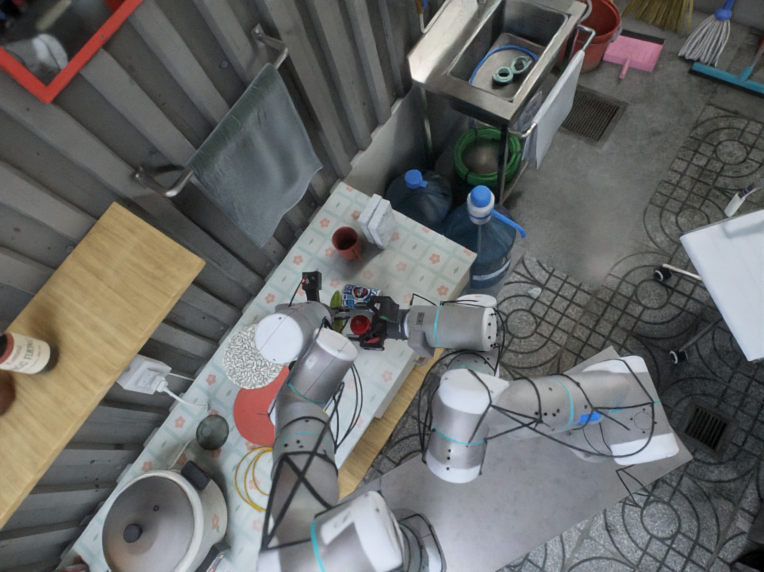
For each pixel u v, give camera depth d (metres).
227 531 1.373
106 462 1.409
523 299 2.255
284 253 1.652
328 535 0.655
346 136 1.656
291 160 1.242
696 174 2.312
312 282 1.159
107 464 1.455
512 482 1.364
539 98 2.149
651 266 2.210
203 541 1.223
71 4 0.752
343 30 1.372
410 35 1.679
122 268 0.940
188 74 1.000
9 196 0.829
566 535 1.933
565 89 1.765
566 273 2.262
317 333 0.979
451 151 2.344
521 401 0.873
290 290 1.576
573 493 1.331
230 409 1.483
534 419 0.863
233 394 1.496
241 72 1.127
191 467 1.288
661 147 2.383
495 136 2.294
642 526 1.902
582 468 1.347
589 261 2.262
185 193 1.182
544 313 2.220
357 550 0.640
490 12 1.775
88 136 0.891
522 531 1.322
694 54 2.447
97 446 1.357
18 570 1.344
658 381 2.055
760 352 1.580
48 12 0.732
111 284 0.933
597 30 2.533
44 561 1.429
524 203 2.405
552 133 1.900
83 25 0.780
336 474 0.813
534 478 1.358
